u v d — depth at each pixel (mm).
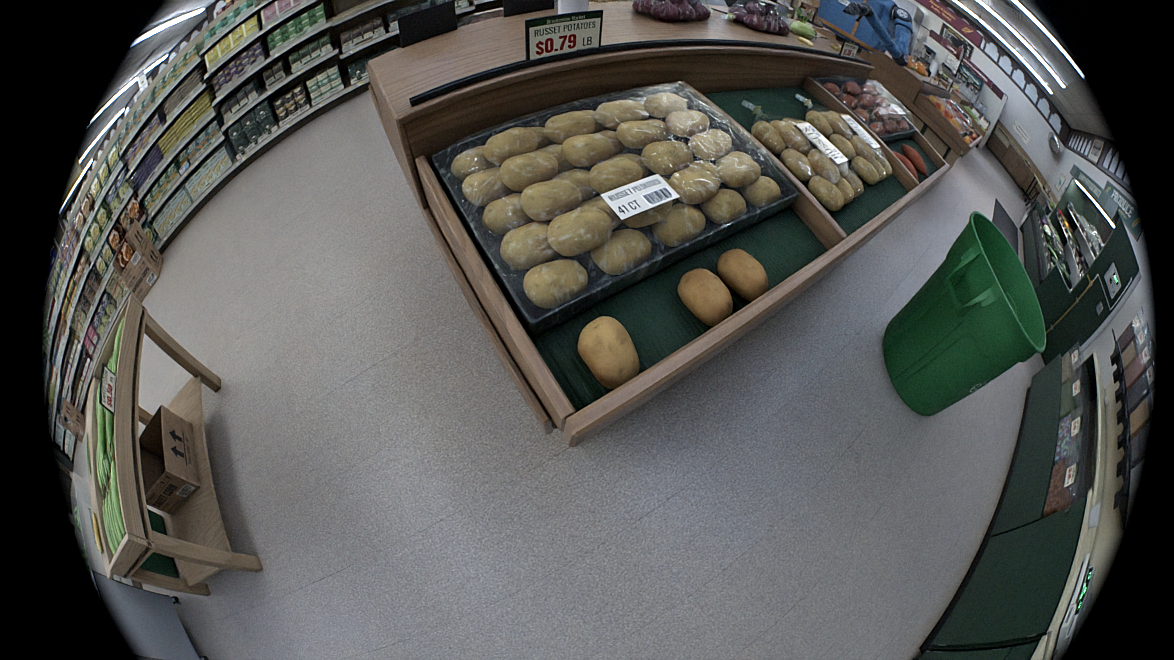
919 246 1837
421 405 1251
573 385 518
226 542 740
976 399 1372
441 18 644
